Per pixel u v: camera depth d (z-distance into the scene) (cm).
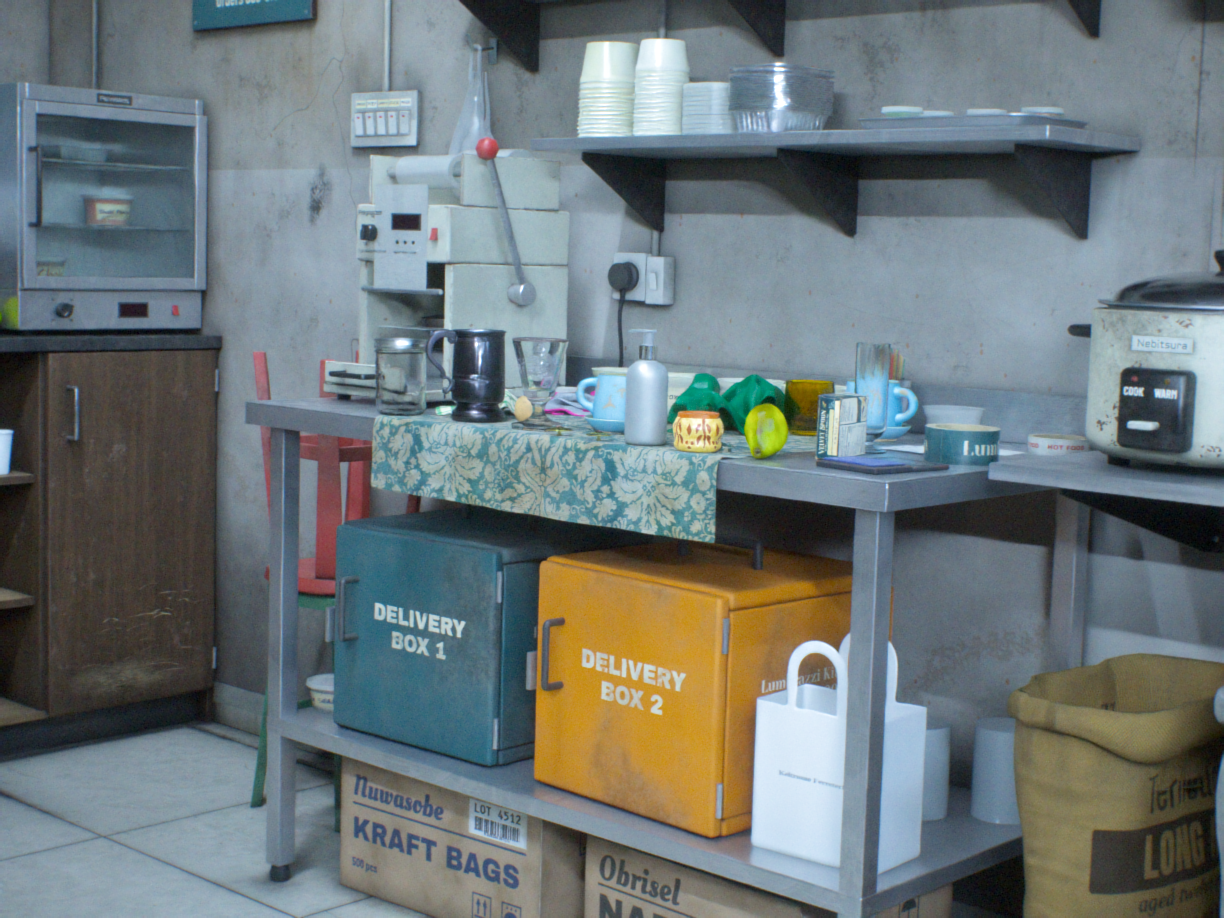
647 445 270.4
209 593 440.3
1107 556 285.4
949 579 304.8
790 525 326.3
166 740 428.8
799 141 286.9
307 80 409.6
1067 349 288.0
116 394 416.9
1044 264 289.8
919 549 308.4
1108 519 284.9
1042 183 273.2
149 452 424.6
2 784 390.3
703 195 335.4
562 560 293.1
